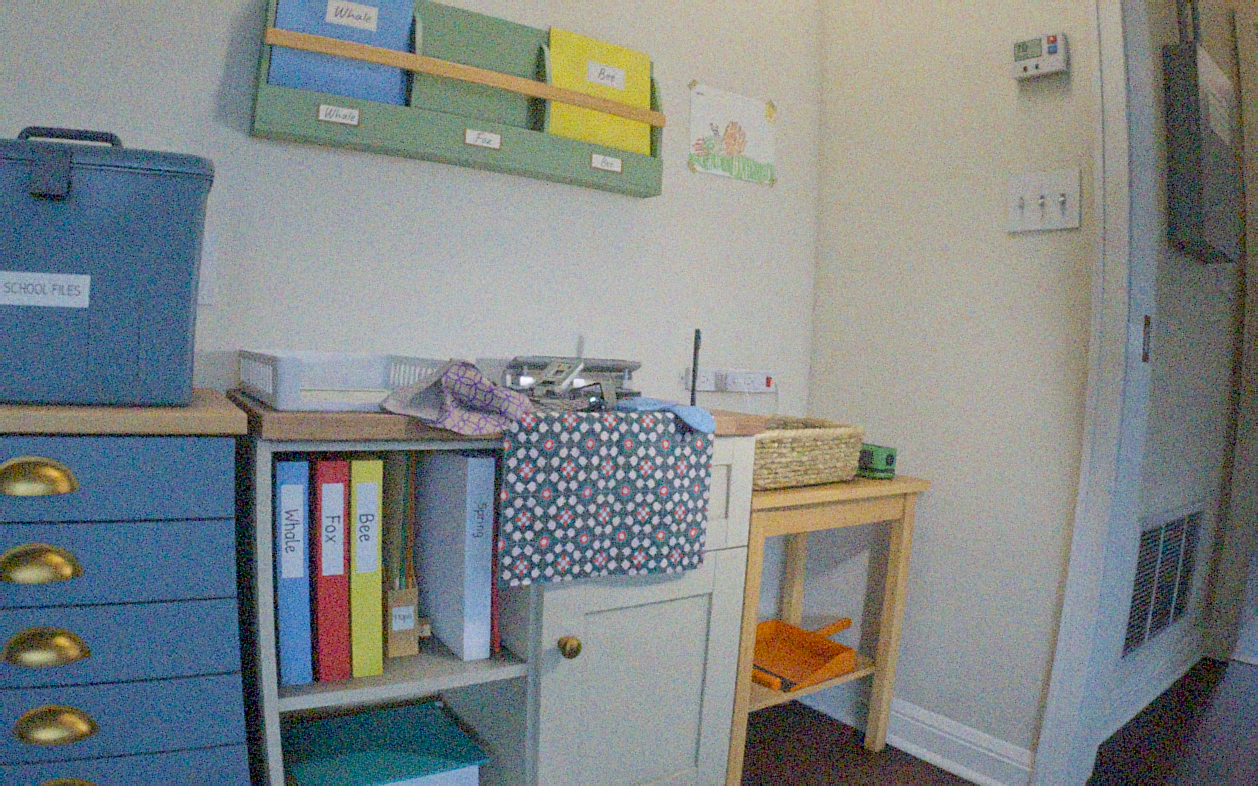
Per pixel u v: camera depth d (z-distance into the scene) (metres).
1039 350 1.445
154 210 0.815
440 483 1.175
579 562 1.098
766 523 1.385
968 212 1.579
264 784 0.955
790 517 1.418
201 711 0.825
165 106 1.098
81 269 0.775
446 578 1.155
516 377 1.432
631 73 1.573
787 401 1.922
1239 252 2.088
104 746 0.757
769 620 1.949
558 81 1.473
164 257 0.827
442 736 1.222
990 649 1.506
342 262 1.293
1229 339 2.052
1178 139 1.619
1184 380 1.785
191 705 0.818
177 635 0.808
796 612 1.880
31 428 0.703
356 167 1.292
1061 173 1.393
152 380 0.833
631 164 1.540
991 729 1.486
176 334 0.844
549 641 1.110
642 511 1.151
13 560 0.688
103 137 0.871
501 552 1.028
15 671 0.700
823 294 1.921
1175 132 1.624
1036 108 1.435
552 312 1.535
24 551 0.700
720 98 1.735
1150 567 1.735
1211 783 1.370
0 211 0.716
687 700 1.281
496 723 1.208
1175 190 1.634
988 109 1.528
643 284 1.653
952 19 1.590
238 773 0.851
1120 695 1.695
